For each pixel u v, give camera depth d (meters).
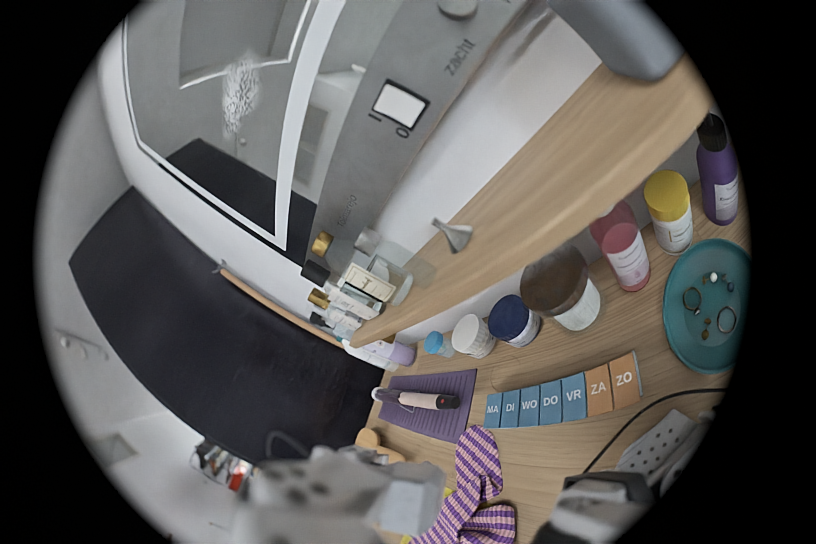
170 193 0.420
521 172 0.132
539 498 0.074
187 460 0.877
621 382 0.079
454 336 0.303
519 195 0.123
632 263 0.096
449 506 0.122
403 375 0.460
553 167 0.097
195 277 0.588
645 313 0.093
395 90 0.114
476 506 0.102
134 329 0.351
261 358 0.594
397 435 0.328
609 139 0.056
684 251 0.061
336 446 0.539
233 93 0.134
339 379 0.684
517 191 0.127
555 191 0.090
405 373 0.458
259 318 0.659
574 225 0.080
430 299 0.173
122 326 0.316
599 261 0.170
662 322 0.072
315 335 0.730
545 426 0.131
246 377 0.534
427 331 0.480
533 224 0.098
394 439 0.326
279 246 0.324
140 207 0.517
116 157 0.383
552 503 0.060
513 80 0.109
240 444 0.394
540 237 0.093
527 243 0.099
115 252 0.377
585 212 0.072
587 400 0.099
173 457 0.733
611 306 0.135
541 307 0.149
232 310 0.619
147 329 0.390
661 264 0.088
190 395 0.390
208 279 0.616
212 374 0.474
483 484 0.127
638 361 0.081
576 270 0.130
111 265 0.349
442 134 0.167
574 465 0.075
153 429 0.836
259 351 0.603
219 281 0.638
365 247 0.178
